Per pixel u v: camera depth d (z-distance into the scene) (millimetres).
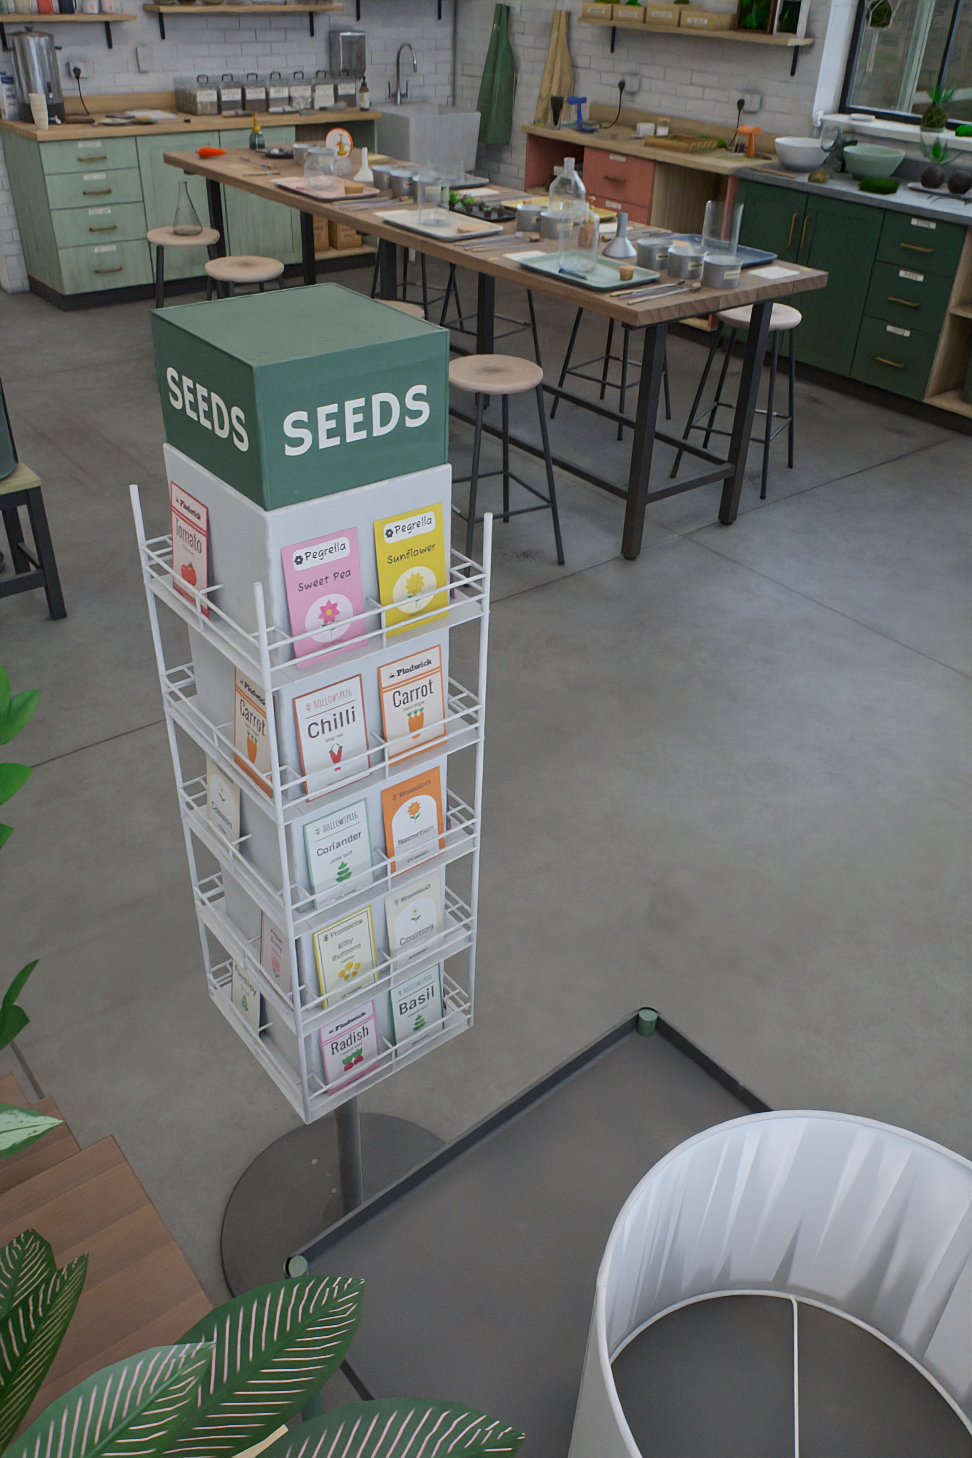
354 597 1106
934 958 2468
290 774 1177
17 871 2600
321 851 1253
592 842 2748
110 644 3427
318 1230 1872
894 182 5057
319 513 1044
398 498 1094
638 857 2708
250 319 1052
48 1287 664
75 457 4606
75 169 5933
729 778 2976
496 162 7627
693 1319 1143
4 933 2440
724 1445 1048
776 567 3993
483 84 7270
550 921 2523
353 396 1012
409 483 1094
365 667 1172
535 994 2348
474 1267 1180
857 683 3381
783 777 2987
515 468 4658
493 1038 2251
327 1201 1915
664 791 2922
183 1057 2189
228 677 1213
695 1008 2330
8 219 6377
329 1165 1977
